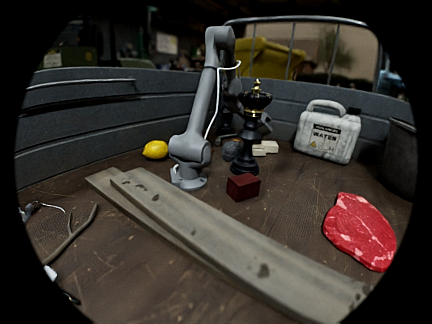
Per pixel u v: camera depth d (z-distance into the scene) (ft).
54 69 1.375
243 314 0.739
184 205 1.211
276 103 3.137
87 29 5.413
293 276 0.781
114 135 2.111
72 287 0.741
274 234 1.206
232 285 0.852
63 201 1.327
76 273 0.819
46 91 1.379
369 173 2.205
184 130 3.151
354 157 2.686
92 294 0.739
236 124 3.725
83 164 1.883
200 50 18.983
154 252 1.016
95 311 0.665
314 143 2.509
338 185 1.871
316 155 2.534
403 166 1.591
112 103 1.973
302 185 1.833
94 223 1.165
